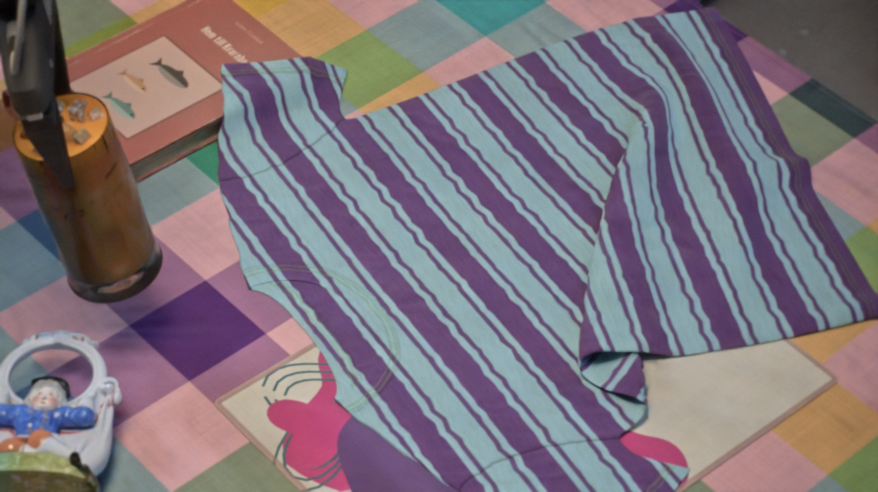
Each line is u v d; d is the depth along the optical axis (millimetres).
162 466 1620
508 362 1700
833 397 1692
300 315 1729
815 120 1915
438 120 1894
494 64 1952
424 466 1626
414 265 1770
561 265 1775
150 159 1834
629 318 1718
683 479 1627
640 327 1715
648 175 1832
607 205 1801
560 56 1959
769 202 1829
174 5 1993
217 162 1850
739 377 1701
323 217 1805
